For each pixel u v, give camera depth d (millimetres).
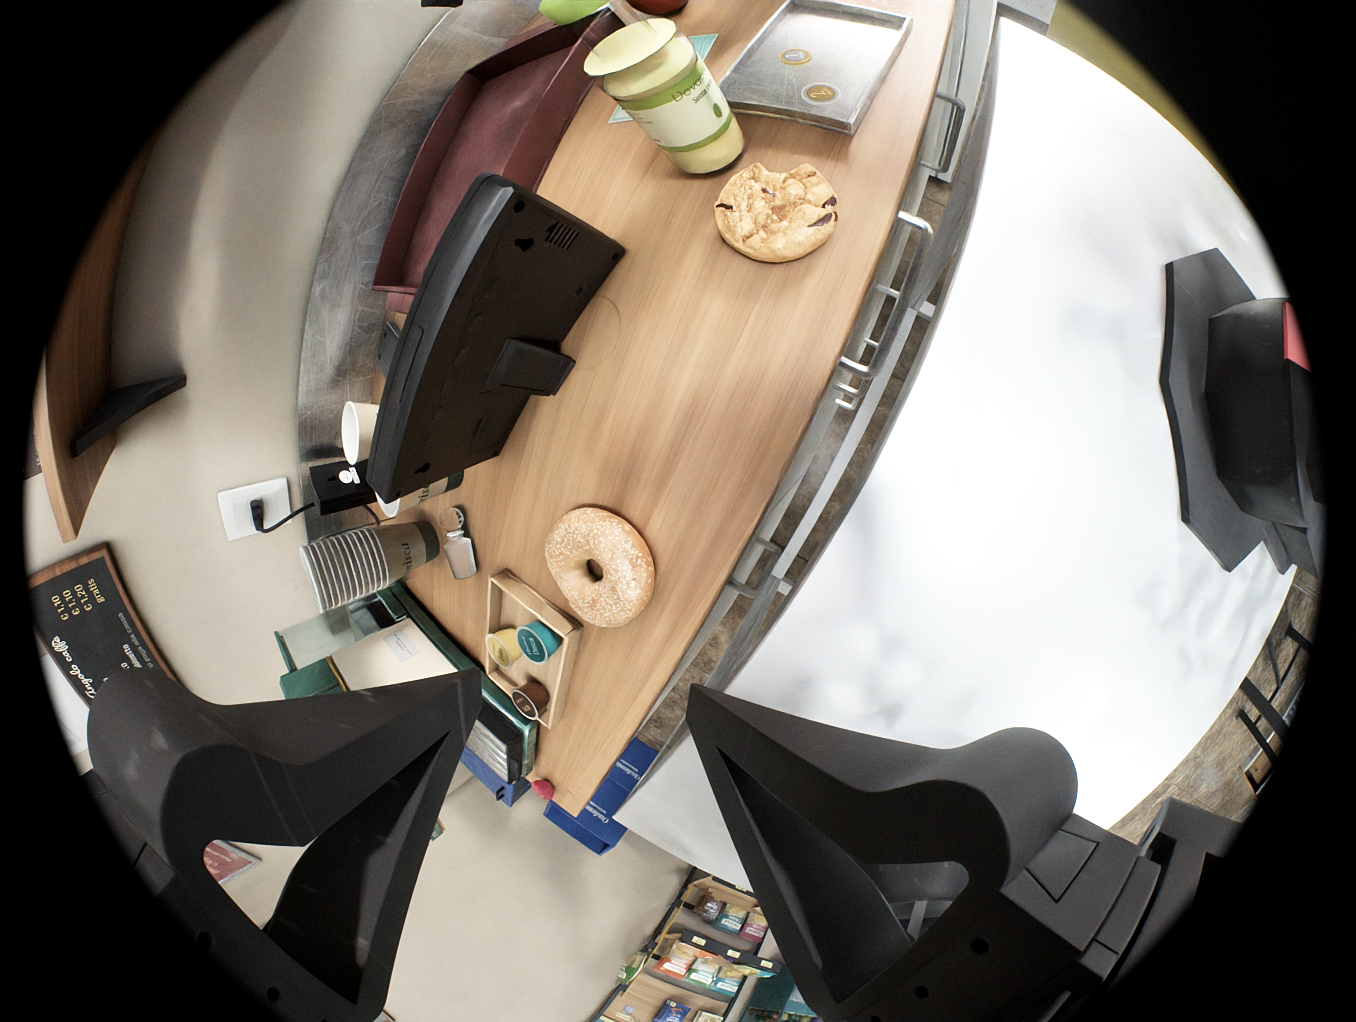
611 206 197
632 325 213
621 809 332
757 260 172
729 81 127
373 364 382
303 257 211
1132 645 95
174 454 147
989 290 112
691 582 237
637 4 94
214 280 117
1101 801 94
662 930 935
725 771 60
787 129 135
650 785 293
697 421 210
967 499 142
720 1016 483
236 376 205
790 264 165
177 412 137
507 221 111
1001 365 120
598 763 344
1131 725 89
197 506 198
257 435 265
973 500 141
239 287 154
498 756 348
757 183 146
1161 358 62
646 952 784
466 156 237
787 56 105
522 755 366
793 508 1098
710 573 229
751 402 194
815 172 132
